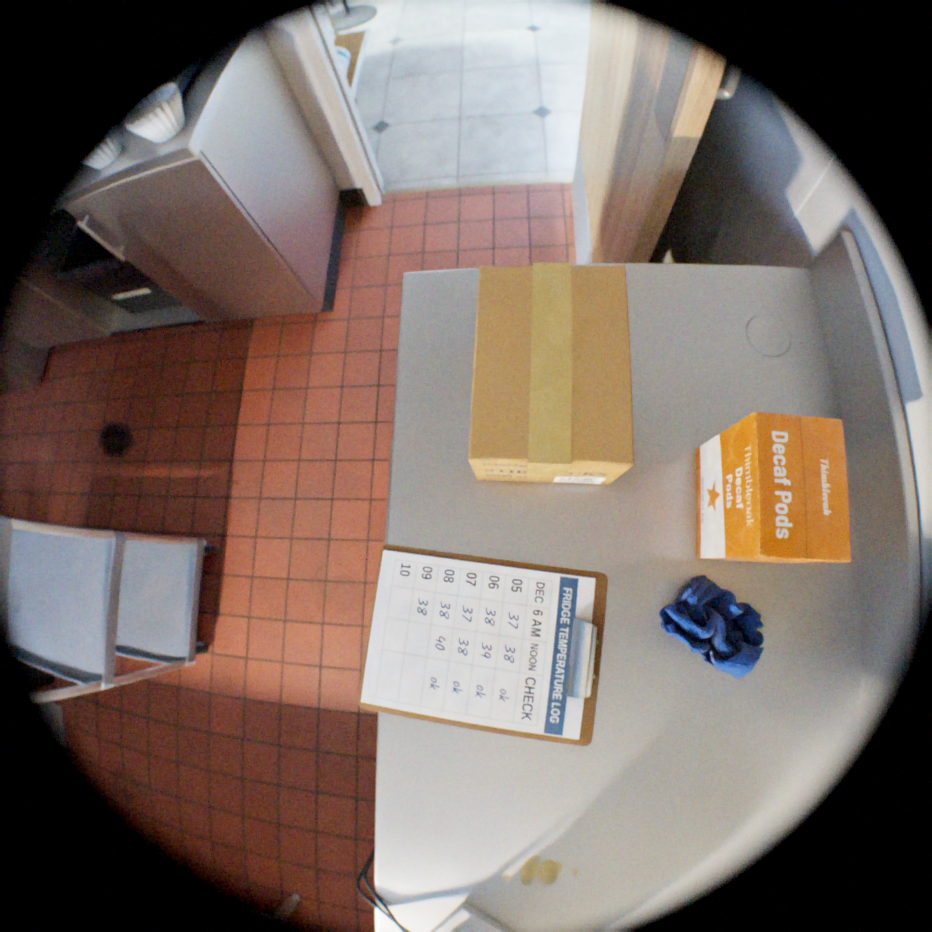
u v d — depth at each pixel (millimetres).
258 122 1121
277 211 1274
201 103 890
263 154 1168
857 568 522
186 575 1432
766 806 475
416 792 536
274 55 1135
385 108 1975
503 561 582
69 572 1111
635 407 607
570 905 479
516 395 495
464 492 612
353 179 1706
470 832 517
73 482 1754
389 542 610
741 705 509
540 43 1971
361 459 1600
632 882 477
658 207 737
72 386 1869
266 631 1510
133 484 1706
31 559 1140
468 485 613
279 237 1297
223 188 1010
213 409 1726
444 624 572
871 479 505
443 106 1930
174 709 1490
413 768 544
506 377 501
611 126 961
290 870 1319
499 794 524
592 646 534
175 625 1400
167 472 1695
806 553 394
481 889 498
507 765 531
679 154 619
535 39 1983
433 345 665
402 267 1751
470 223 1757
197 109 886
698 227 1093
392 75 2031
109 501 1706
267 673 1479
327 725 1418
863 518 519
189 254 1257
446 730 549
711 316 620
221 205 1066
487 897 495
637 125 757
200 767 1433
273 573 1551
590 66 1124
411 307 683
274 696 1459
